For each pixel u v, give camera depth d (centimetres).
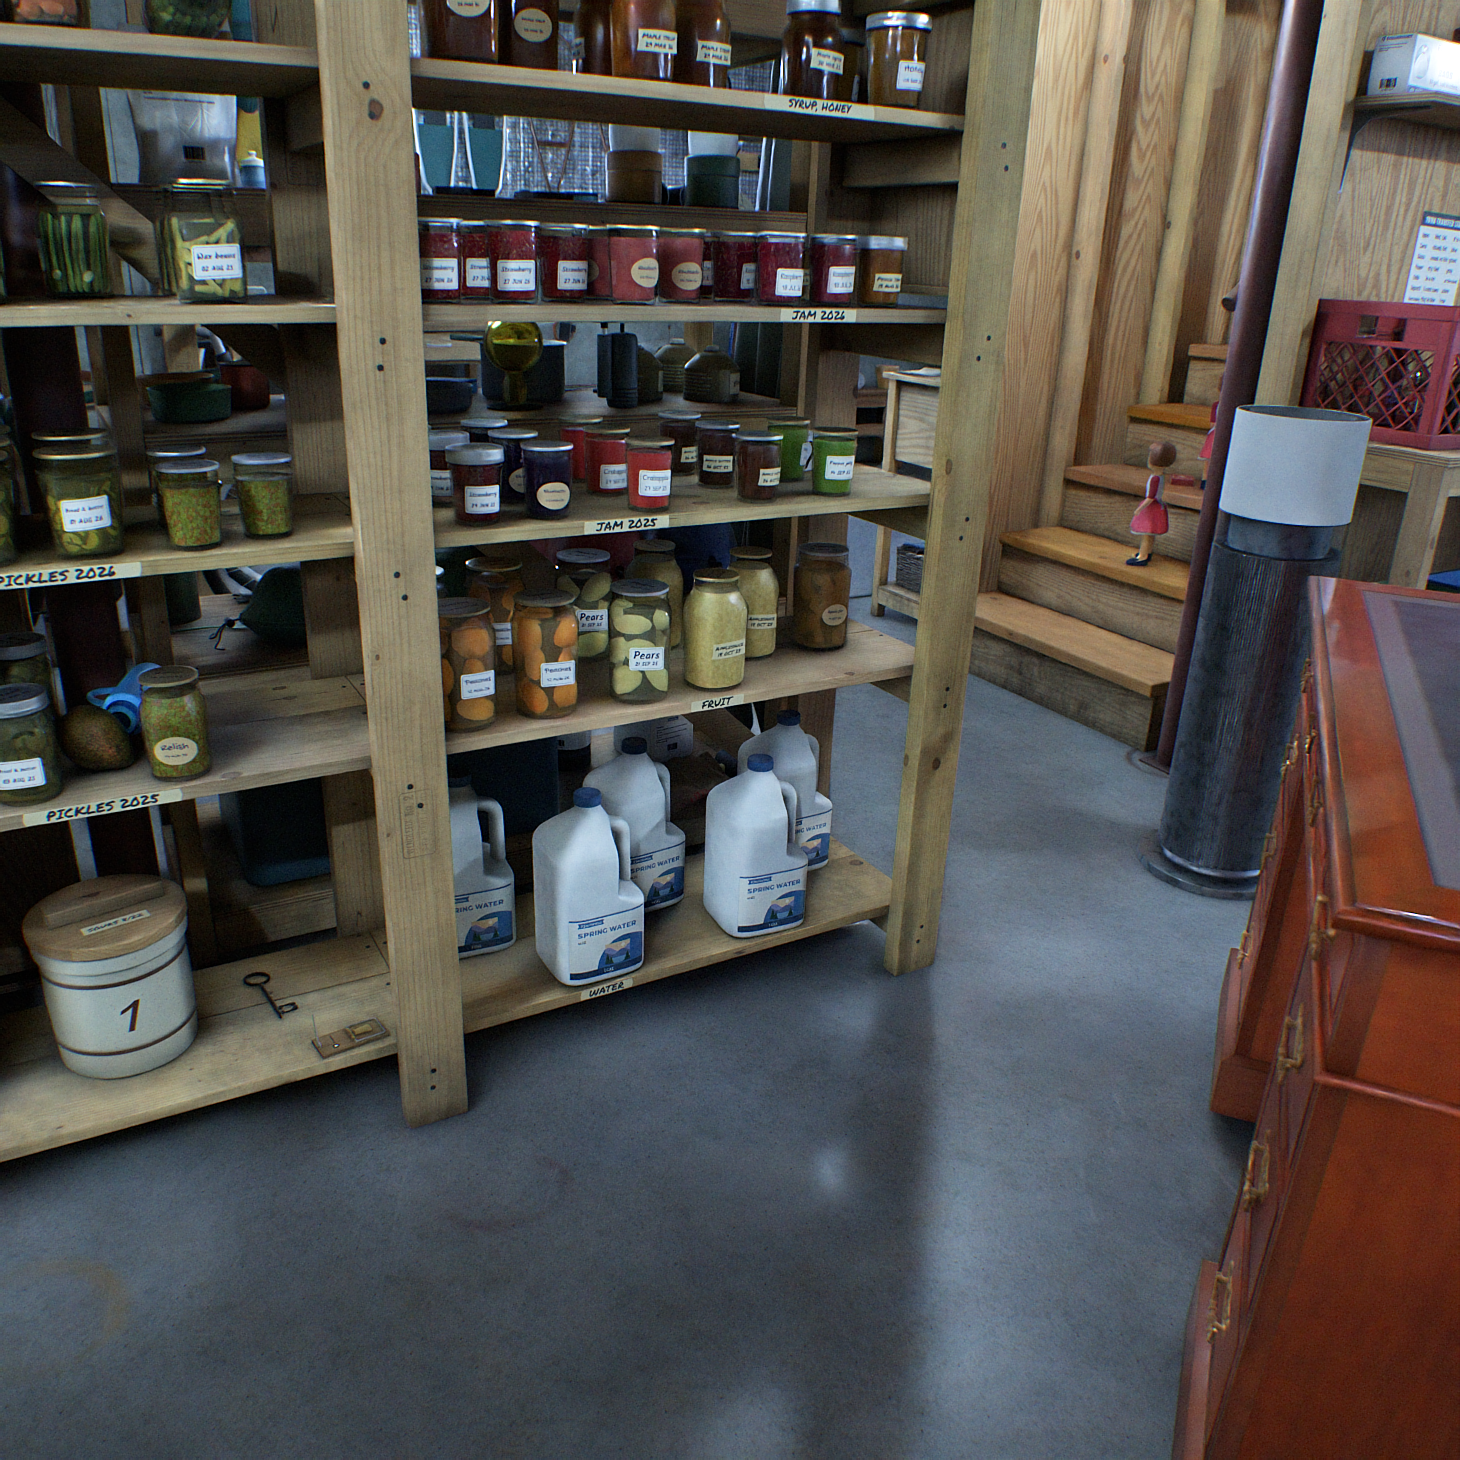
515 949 194.6
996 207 167.7
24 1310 140.0
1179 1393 130.7
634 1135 173.3
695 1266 150.9
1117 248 380.4
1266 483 218.3
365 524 139.4
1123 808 283.5
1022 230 359.5
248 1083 161.3
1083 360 377.6
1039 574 374.8
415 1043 167.8
